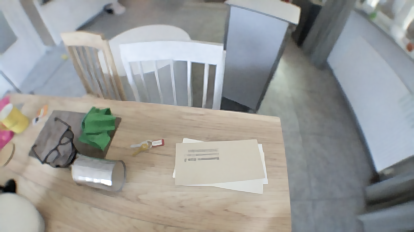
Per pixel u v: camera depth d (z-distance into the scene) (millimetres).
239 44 972
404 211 589
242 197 362
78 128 425
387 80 997
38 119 429
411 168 772
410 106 769
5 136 362
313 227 932
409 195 614
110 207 320
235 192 368
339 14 1397
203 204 348
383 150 1017
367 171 1180
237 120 485
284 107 1536
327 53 1738
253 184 378
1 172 298
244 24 852
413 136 741
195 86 1609
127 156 397
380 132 1069
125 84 835
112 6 2911
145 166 387
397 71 947
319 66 1927
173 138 437
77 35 572
